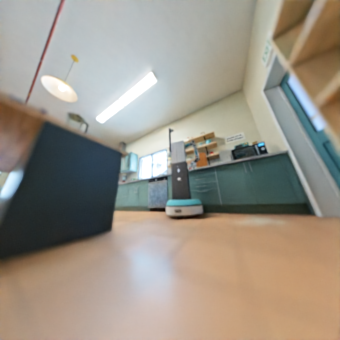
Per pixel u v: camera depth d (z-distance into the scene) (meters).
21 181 0.551
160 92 2.577
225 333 0.188
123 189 3.033
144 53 1.886
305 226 0.789
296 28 0.677
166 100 2.790
